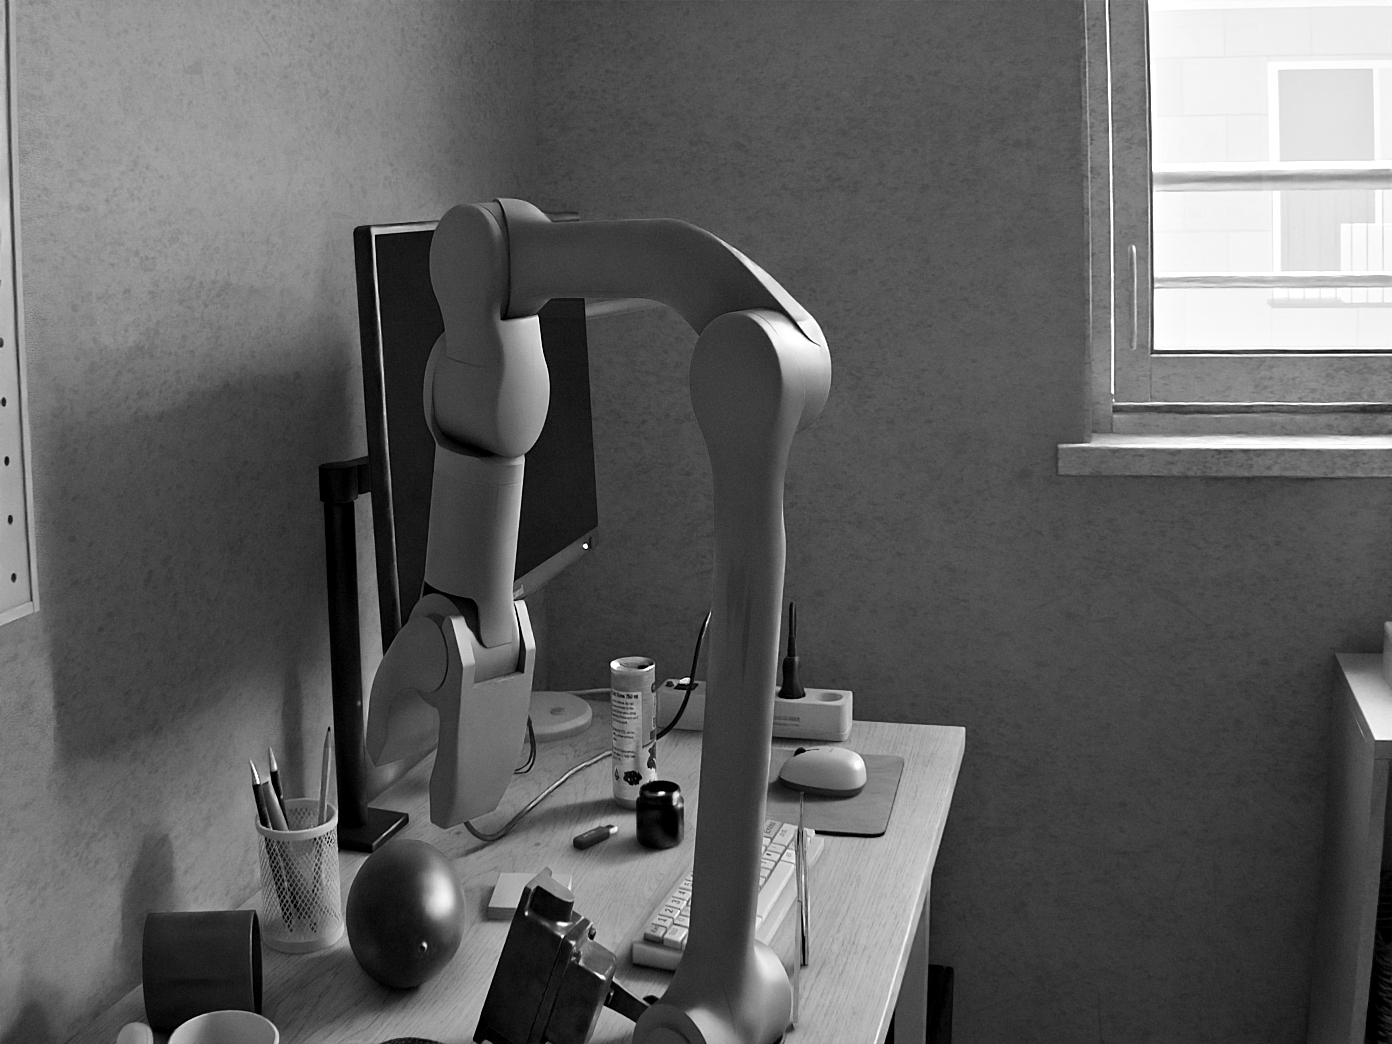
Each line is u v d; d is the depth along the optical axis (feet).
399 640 3.385
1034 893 6.769
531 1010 3.706
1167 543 6.444
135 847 4.358
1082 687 6.632
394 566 4.248
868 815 5.206
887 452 6.928
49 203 4.023
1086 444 6.534
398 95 6.068
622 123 7.329
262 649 5.073
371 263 4.206
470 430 3.311
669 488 7.358
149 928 3.905
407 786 5.747
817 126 6.957
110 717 4.262
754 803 2.966
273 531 5.152
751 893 2.998
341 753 5.246
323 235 5.492
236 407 4.935
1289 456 6.133
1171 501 6.426
